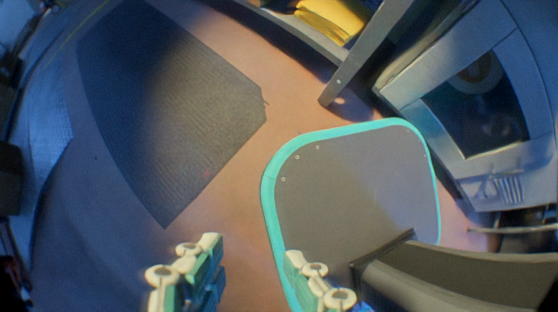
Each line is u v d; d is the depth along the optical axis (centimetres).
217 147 54.0
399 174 32.6
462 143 55.4
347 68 42.3
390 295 15.2
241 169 53.8
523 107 14.4
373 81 72.4
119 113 51.1
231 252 45.5
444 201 60.7
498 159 27.5
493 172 28.5
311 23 48.5
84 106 48.7
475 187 42.8
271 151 56.8
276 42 70.6
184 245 7.4
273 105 61.6
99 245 34.4
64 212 32.2
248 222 49.3
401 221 29.5
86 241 32.5
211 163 52.3
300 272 8.3
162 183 47.7
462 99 66.8
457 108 63.1
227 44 67.1
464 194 50.1
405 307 11.4
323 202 29.0
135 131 50.6
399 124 36.3
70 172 39.1
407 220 29.8
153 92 55.9
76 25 60.8
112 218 40.0
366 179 31.2
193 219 46.7
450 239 54.9
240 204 50.6
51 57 49.1
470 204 49.2
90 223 36.1
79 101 48.6
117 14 66.2
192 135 53.9
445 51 27.6
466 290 6.6
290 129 59.9
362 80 71.4
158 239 42.2
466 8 16.6
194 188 49.2
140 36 62.7
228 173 52.8
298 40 72.8
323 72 69.2
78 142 43.9
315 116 62.7
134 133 50.4
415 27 50.5
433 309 7.9
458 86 52.8
